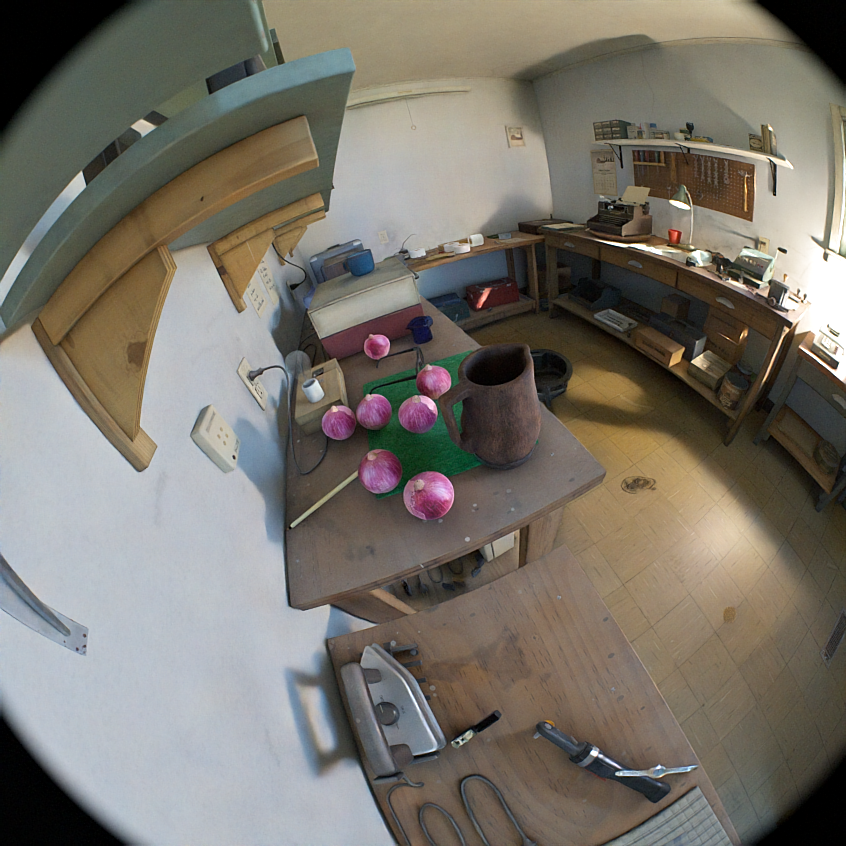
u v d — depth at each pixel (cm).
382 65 99.8
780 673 33.8
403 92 136.9
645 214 136.4
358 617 60.7
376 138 165.3
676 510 109.3
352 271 90.4
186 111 5.2
